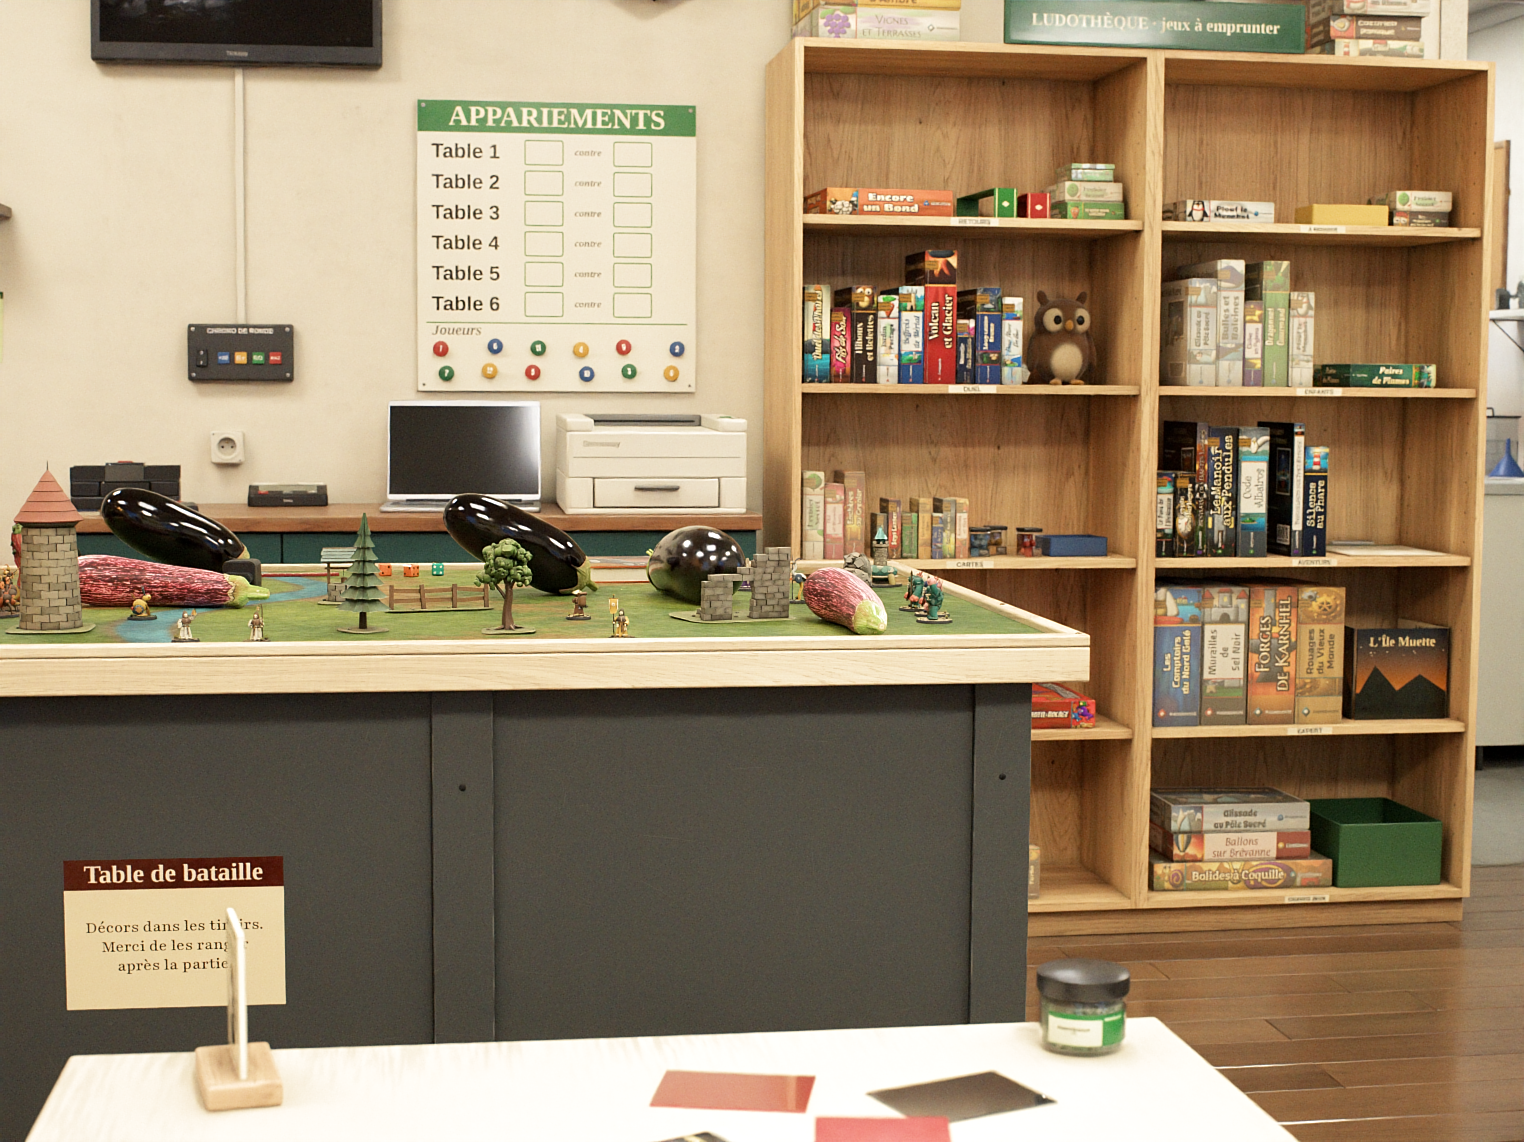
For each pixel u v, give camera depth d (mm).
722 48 4766
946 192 4528
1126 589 4668
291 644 2096
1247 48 4524
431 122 4674
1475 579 4703
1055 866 4978
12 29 4544
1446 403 4822
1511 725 6694
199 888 2143
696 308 4806
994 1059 1364
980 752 2241
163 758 2128
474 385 4735
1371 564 4677
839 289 4663
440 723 2157
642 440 4350
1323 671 4709
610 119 4729
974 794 2244
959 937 2263
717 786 2211
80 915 2128
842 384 4475
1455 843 4791
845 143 4796
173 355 4649
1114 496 4745
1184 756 5032
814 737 2222
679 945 2220
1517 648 6675
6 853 2113
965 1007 2270
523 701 2175
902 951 2255
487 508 2608
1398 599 5072
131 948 2138
